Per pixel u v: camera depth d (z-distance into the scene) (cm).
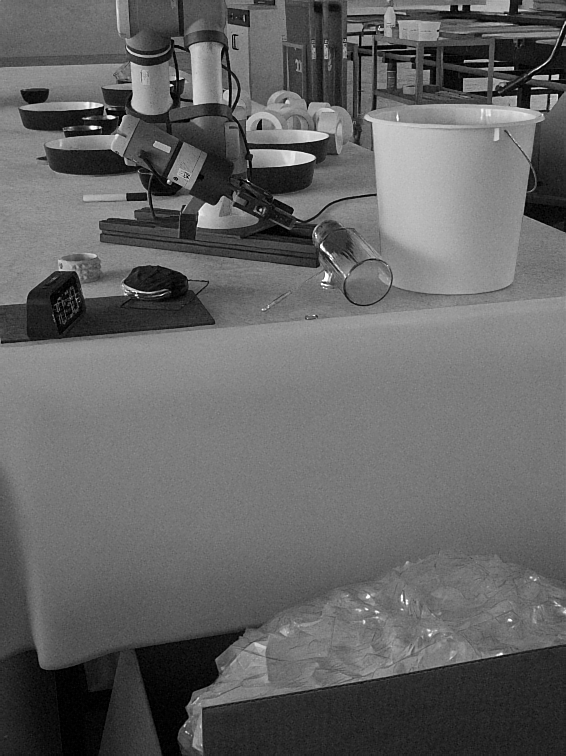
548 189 370.5
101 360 147.2
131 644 159.6
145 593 157.7
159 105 193.6
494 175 169.1
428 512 165.3
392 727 111.8
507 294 176.5
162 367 148.3
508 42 886.7
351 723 110.0
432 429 160.9
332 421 156.5
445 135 166.0
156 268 177.8
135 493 152.3
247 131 307.9
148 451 150.7
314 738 109.6
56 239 217.1
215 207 201.6
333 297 175.9
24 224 230.5
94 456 148.9
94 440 148.2
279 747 108.9
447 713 113.1
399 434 159.8
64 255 204.6
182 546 156.7
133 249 208.6
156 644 160.7
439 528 166.6
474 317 161.7
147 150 172.5
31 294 153.7
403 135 169.1
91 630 156.1
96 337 158.2
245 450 154.4
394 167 172.5
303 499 159.3
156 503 153.5
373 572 166.3
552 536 172.3
